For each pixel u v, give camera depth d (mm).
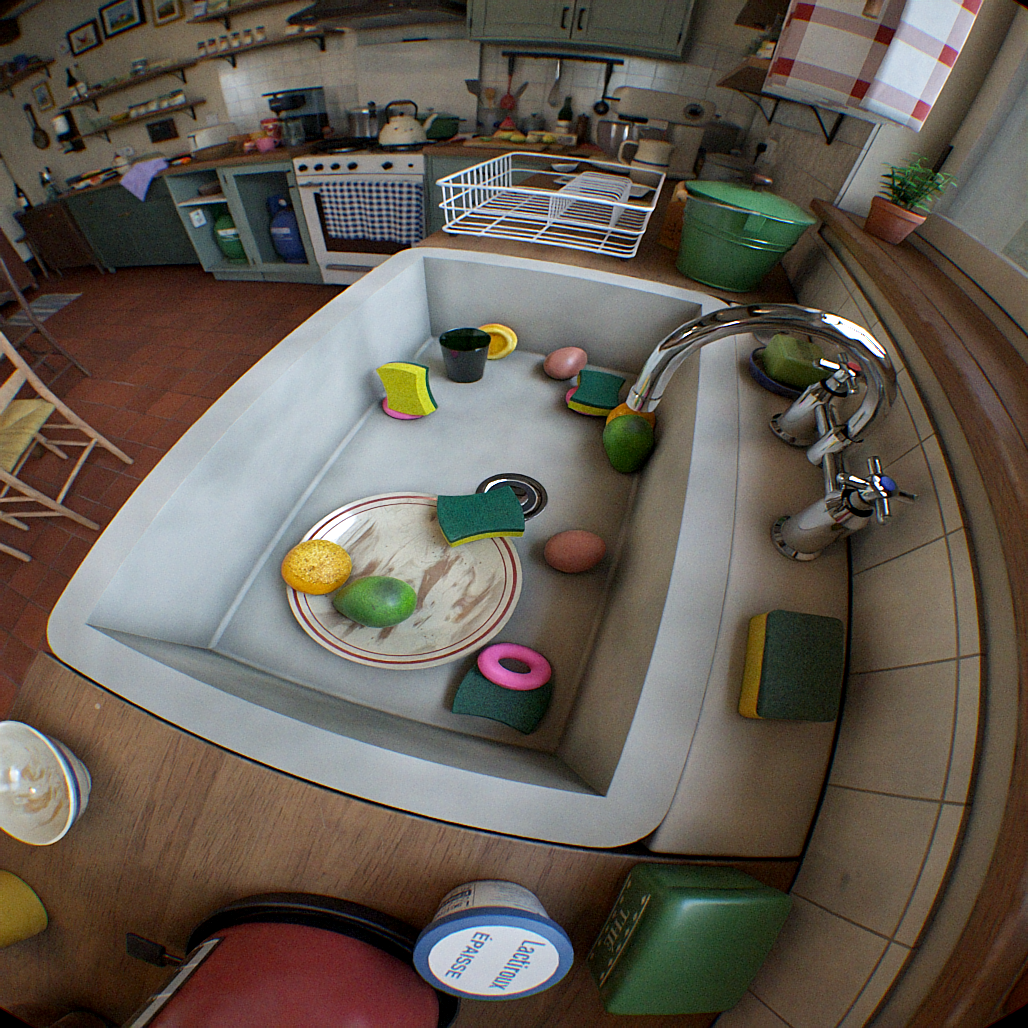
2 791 157
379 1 638
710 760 254
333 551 468
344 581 471
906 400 321
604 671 392
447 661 429
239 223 1704
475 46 1019
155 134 1483
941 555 242
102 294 2160
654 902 158
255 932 133
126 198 1662
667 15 647
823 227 543
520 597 513
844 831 192
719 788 242
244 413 404
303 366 465
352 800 229
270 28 889
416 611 471
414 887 196
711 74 975
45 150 1446
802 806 230
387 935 161
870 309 396
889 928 101
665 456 505
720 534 355
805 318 228
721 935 132
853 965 94
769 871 201
